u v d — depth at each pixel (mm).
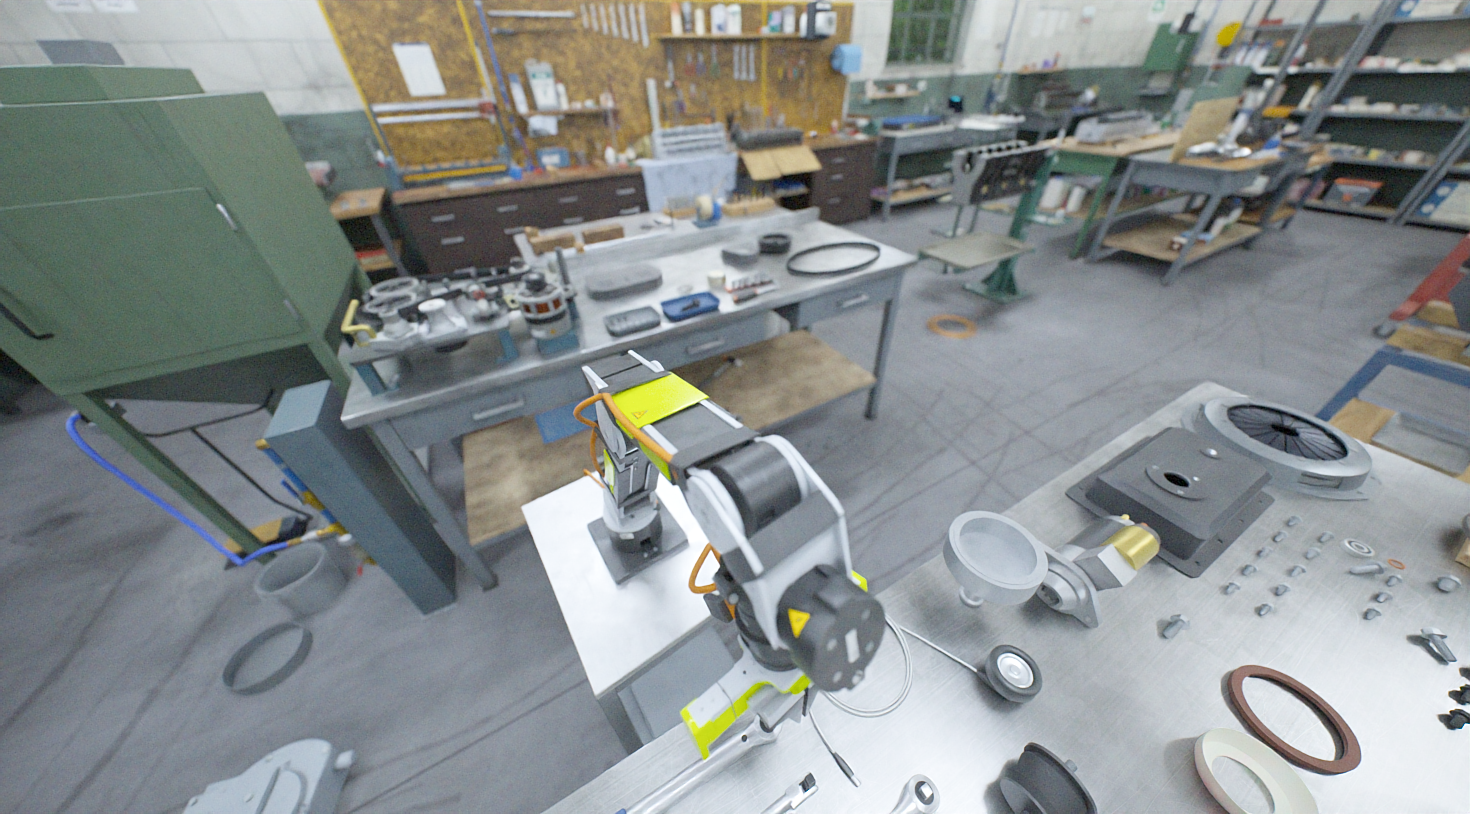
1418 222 4530
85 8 2406
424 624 1513
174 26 2572
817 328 3112
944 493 1899
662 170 3693
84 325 1094
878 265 1753
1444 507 779
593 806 497
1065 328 3006
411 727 1274
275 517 1905
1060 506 806
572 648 1435
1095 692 570
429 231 3160
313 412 1104
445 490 2000
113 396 1223
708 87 4121
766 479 284
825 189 4633
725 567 322
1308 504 793
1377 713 543
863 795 497
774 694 340
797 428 2266
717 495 271
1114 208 3619
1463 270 1563
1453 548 716
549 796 1143
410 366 1247
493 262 3459
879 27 4661
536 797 1142
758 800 496
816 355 2343
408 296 1249
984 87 5767
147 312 1136
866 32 4619
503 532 1517
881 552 1681
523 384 1278
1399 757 509
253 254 1182
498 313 1253
